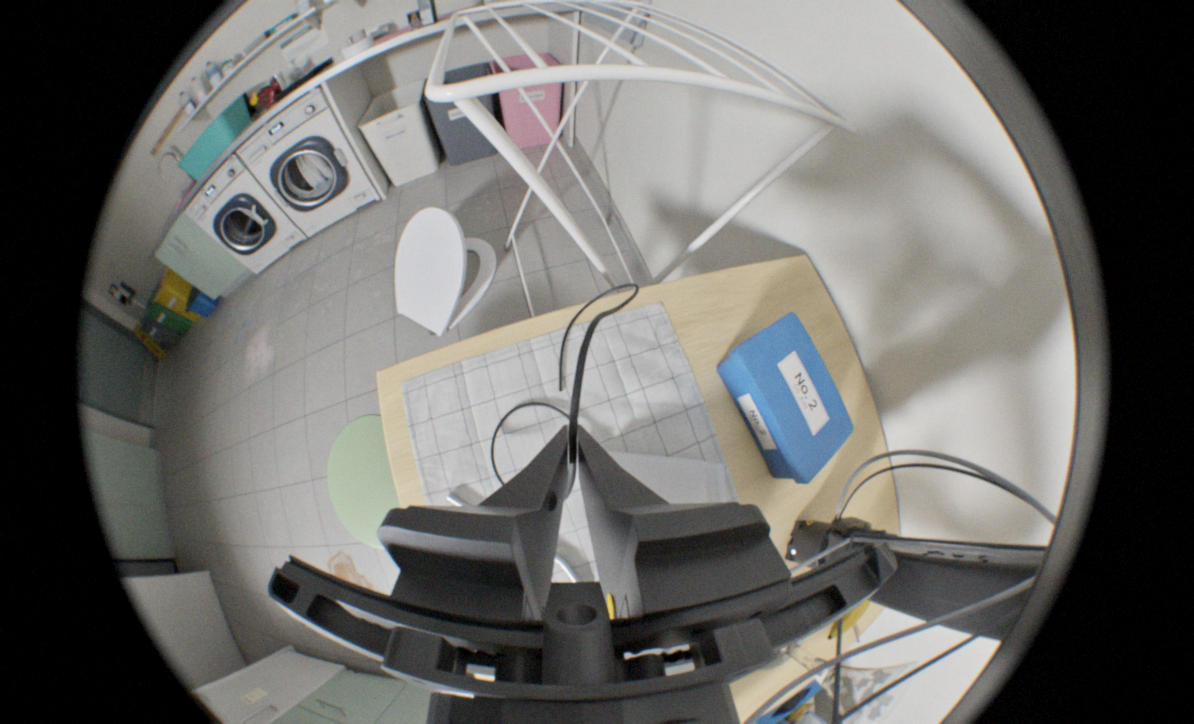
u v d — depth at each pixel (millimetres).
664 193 839
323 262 1163
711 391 330
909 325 266
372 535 479
